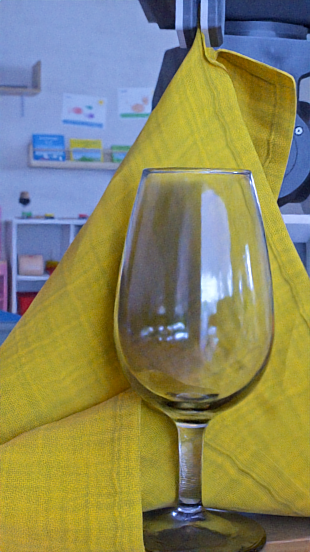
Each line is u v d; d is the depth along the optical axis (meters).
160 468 0.383
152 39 6.013
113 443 0.367
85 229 0.404
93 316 0.397
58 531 0.352
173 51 0.971
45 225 5.893
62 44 5.850
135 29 5.975
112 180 0.404
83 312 0.397
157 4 0.932
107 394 0.409
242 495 0.381
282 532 0.383
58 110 5.879
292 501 0.383
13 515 0.353
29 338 0.402
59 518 0.357
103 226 0.398
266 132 0.424
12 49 5.765
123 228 0.396
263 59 0.858
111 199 0.400
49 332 0.399
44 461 0.369
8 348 0.407
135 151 0.400
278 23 0.872
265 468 0.379
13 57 5.771
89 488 0.362
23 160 5.844
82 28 5.877
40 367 0.400
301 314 0.424
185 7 0.396
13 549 0.334
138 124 6.036
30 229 5.868
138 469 0.361
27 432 0.380
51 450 0.372
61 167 5.831
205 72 0.399
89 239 0.400
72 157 5.877
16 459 0.369
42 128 5.861
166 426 0.394
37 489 0.363
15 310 5.541
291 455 0.428
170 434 0.391
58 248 5.930
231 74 0.419
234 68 0.416
